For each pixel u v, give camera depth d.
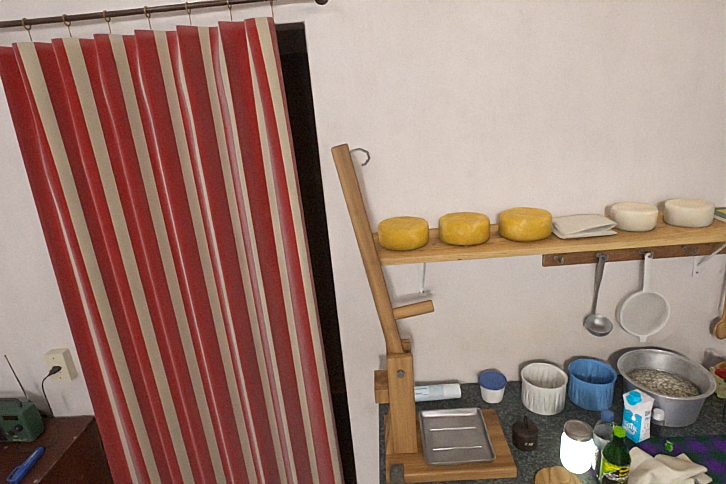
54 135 1.337
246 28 1.198
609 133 1.365
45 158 1.333
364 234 1.130
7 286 1.583
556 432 1.375
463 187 1.430
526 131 1.370
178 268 1.520
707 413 1.393
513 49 1.298
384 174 1.423
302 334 1.543
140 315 1.523
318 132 1.388
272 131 1.294
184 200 1.399
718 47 1.281
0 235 1.522
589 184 1.416
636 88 1.322
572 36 1.282
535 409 1.458
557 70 1.312
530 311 1.561
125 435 1.671
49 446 1.582
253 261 1.444
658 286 1.519
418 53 1.308
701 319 1.554
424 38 1.295
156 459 1.748
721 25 1.263
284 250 1.474
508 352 1.614
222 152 1.385
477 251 1.240
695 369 1.420
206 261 1.496
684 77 1.308
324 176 1.430
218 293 1.546
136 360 1.641
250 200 1.365
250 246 1.433
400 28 1.288
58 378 1.653
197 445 1.656
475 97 1.343
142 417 1.676
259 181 1.393
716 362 1.606
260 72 1.235
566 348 1.603
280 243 1.476
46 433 1.648
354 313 1.580
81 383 1.705
